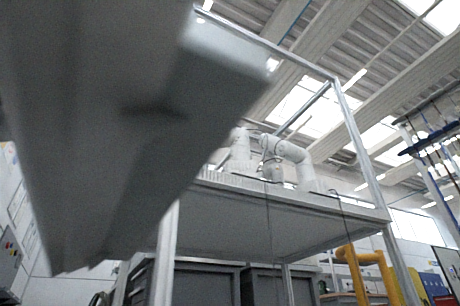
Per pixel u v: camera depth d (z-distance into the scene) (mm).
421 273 8349
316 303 2127
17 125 150
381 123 9964
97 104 155
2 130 660
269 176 1412
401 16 5702
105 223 359
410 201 11494
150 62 147
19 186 2539
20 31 106
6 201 2334
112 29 118
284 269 1715
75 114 153
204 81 172
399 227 10132
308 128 9042
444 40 5131
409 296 1035
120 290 1226
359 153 1435
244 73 168
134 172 263
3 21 101
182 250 1464
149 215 357
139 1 113
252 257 1652
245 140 1077
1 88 618
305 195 966
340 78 6929
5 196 2278
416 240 10230
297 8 5086
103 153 204
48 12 105
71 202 251
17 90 128
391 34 6045
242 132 1094
